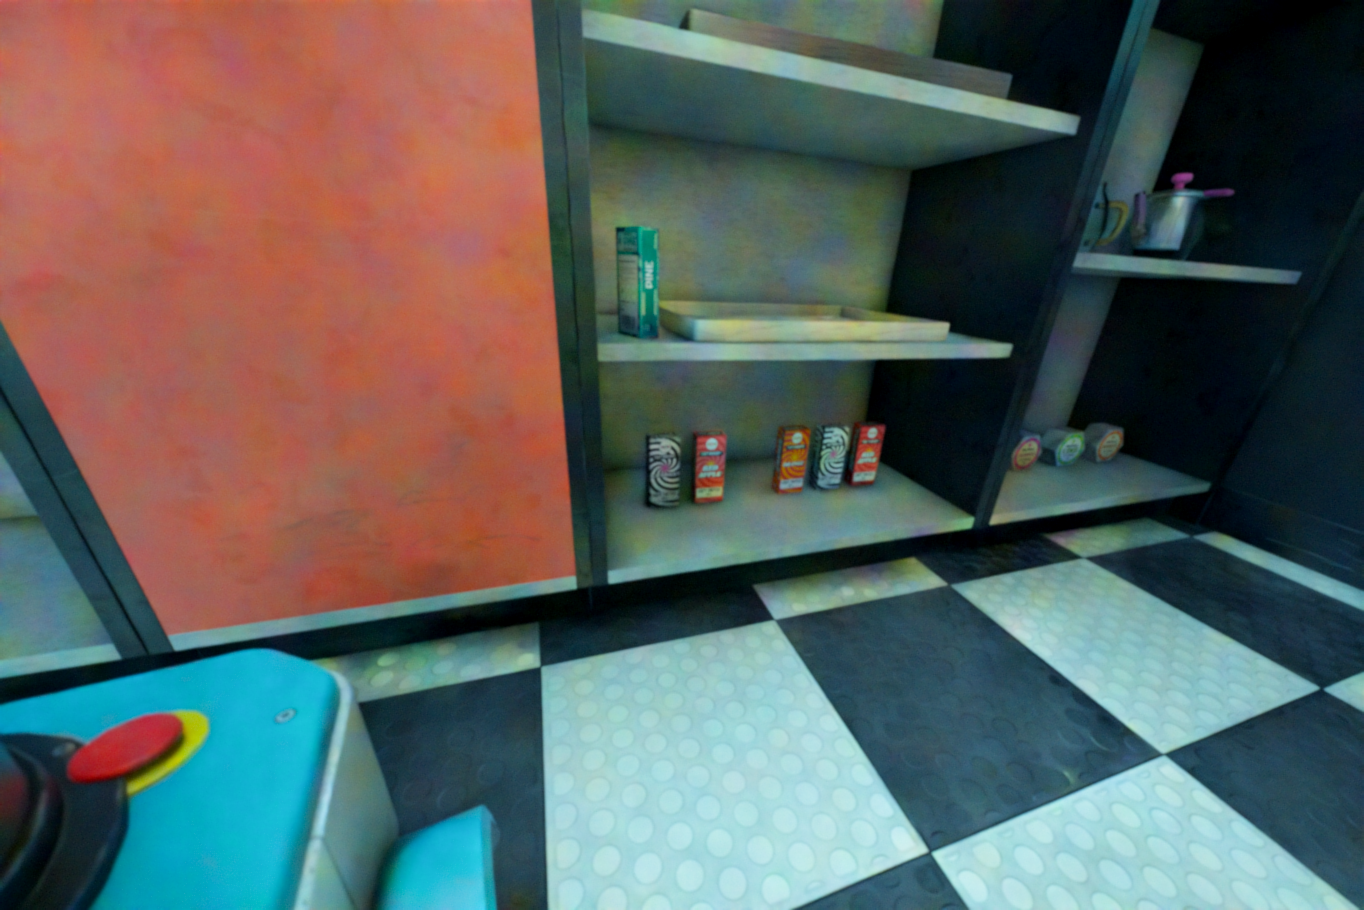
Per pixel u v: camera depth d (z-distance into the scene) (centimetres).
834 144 67.8
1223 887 39.2
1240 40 85.9
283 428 41.3
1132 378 106.3
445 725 48.8
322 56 33.4
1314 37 78.0
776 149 72.7
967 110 51.8
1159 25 84.5
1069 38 56.9
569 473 51.2
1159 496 91.0
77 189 32.2
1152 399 103.2
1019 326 66.0
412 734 47.7
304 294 38.2
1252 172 86.0
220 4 31.0
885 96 48.5
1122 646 64.9
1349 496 81.4
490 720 49.6
